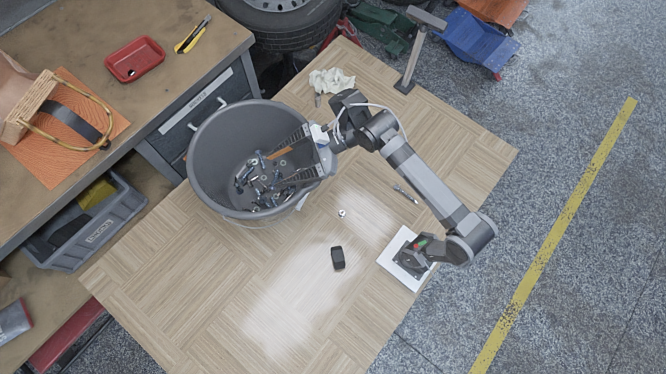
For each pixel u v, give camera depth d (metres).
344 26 2.006
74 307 1.361
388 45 2.179
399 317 1.017
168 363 0.956
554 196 1.941
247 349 0.974
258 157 1.164
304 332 0.994
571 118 2.130
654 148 2.072
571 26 2.402
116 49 1.126
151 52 1.121
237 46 1.148
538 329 1.687
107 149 0.993
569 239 1.854
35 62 1.098
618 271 1.800
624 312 1.728
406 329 1.668
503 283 1.761
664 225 1.899
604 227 1.884
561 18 2.426
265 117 1.032
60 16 1.167
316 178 0.782
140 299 1.013
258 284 1.038
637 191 1.967
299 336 0.990
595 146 2.064
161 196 1.535
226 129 1.020
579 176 1.990
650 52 2.338
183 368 0.952
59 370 1.564
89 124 0.946
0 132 0.913
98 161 0.983
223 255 1.066
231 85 1.284
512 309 1.716
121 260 1.051
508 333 1.676
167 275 1.039
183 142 1.261
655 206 1.938
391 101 1.287
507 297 1.736
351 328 1.002
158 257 1.058
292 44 1.443
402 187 1.165
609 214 1.912
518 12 2.297
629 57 2.318
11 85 0.992
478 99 2.160
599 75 2.256
